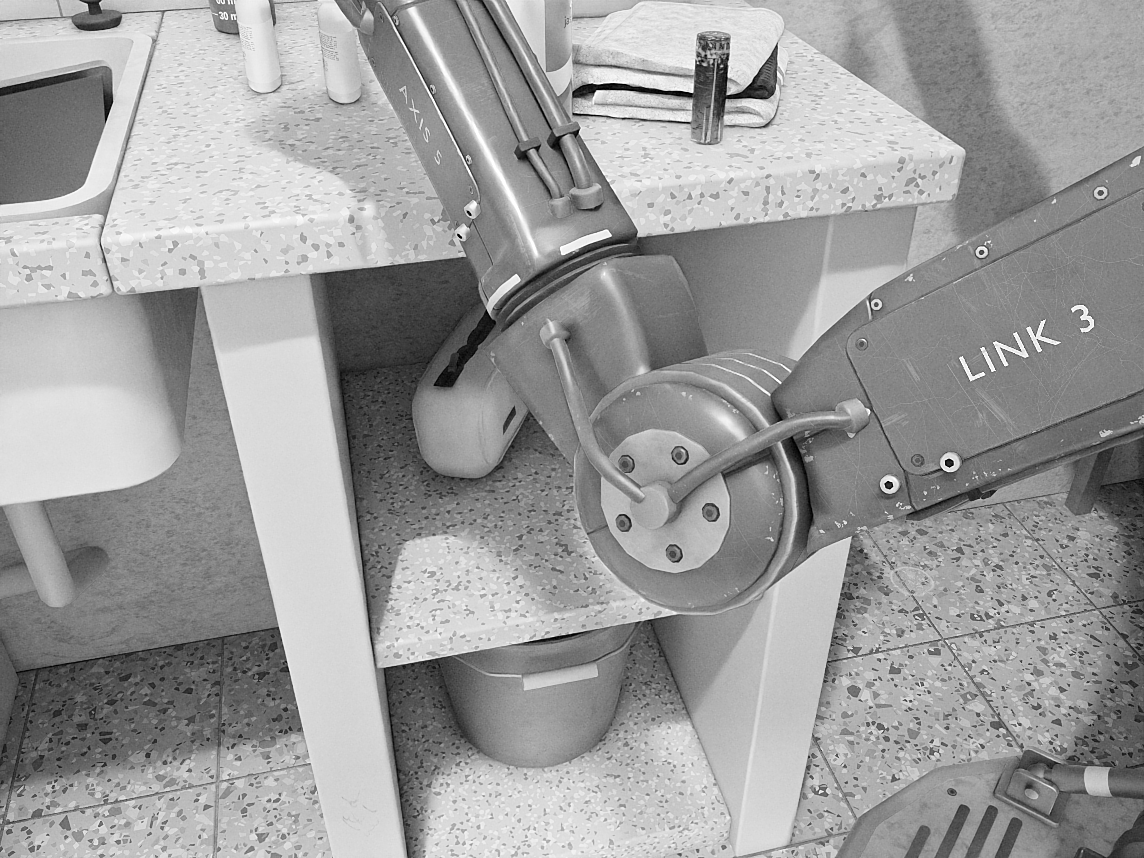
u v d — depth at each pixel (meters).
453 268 1.268
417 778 1.257
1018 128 1.343
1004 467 0.323
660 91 0.765
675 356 0.405
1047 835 0.969
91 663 1.473
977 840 0.964
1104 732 1.366
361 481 1.114
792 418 0.345
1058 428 0.312
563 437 0.413
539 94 0.415
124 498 1.343
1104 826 0.976
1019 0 1.243
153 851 1.236
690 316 0.422
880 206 0.728
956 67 1.274
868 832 0.974
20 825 1.266
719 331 1.025
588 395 0.403
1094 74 1.324
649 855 1.215
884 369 0.336
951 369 0.325
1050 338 0.308
